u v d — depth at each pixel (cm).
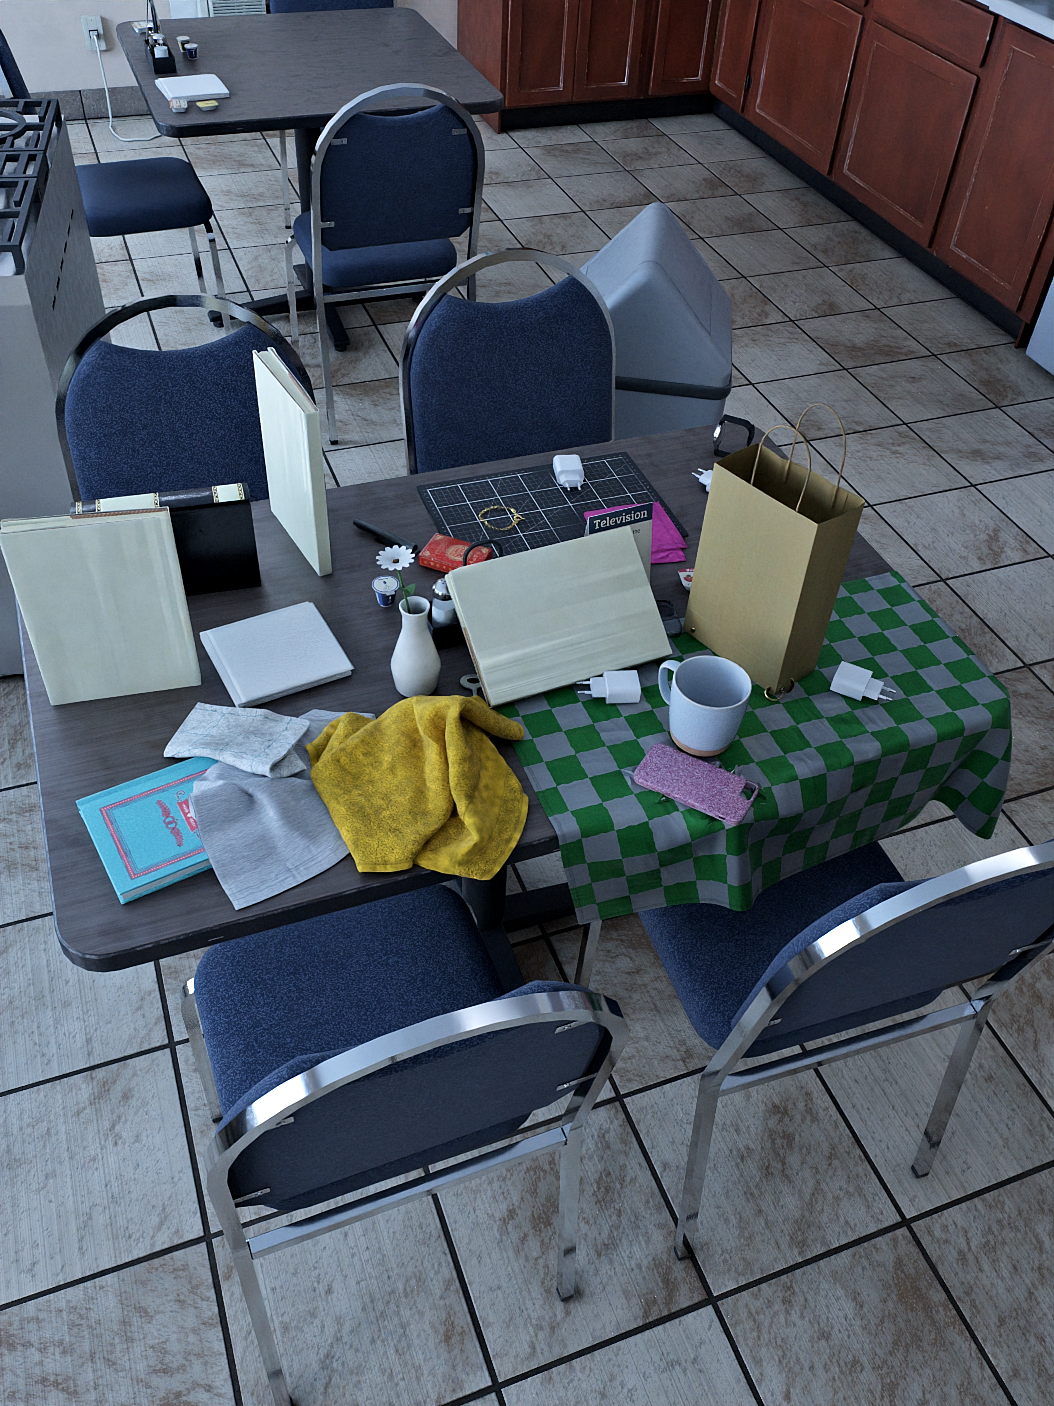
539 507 184.4
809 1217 183.3
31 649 156.4
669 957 163.1
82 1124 188.3
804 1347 170.0
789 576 145.0
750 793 143.4
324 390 322.2
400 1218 180.2
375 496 184.8
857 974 134.5
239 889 130.4
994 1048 205.8
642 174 482.9
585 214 452.1
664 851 141.8
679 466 194.9
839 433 347.6
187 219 330.1
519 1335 169.3
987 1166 190.5
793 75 465.6
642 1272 176.3
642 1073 199.2
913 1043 205.7
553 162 487.6
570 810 140.9
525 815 139.5
